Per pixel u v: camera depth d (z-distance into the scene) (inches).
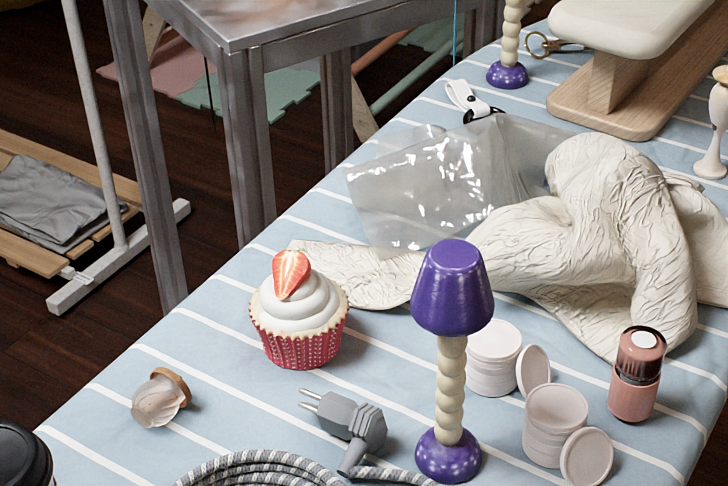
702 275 29.62
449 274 20.42
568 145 30.15
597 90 36.11
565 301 28.94
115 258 85.33
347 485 24.34
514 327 26.39
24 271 86.94
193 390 26.92
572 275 27.18
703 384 26.69
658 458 24.78
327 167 72.50
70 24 73.07
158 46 113.52
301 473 23.78
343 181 34.46
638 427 25.58
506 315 28.98
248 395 26.74
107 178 81.49
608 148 28.80
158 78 112.52
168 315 29.54
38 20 125.68
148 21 108.83
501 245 27.60
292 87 110.28
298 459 23.66
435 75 112.50
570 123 37.08
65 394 75.42
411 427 25.74
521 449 25.10
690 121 37.01
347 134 70.29
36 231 85.56
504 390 26.37
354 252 31.15
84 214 85.27
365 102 98.79
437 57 109.12
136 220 92.39
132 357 27.96
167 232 66.58
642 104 36.97
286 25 43.87
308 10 44.82
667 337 27.21
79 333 80.64
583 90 37.86
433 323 21.01
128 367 27.65
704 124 36.83
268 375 27.30
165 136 103.66
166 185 64.27
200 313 29.33
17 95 111.00
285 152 100.80
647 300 27.26
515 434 25.48
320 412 24.76
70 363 77.99
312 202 33.54
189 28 46.43
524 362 25.84
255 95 44.93
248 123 45.53
